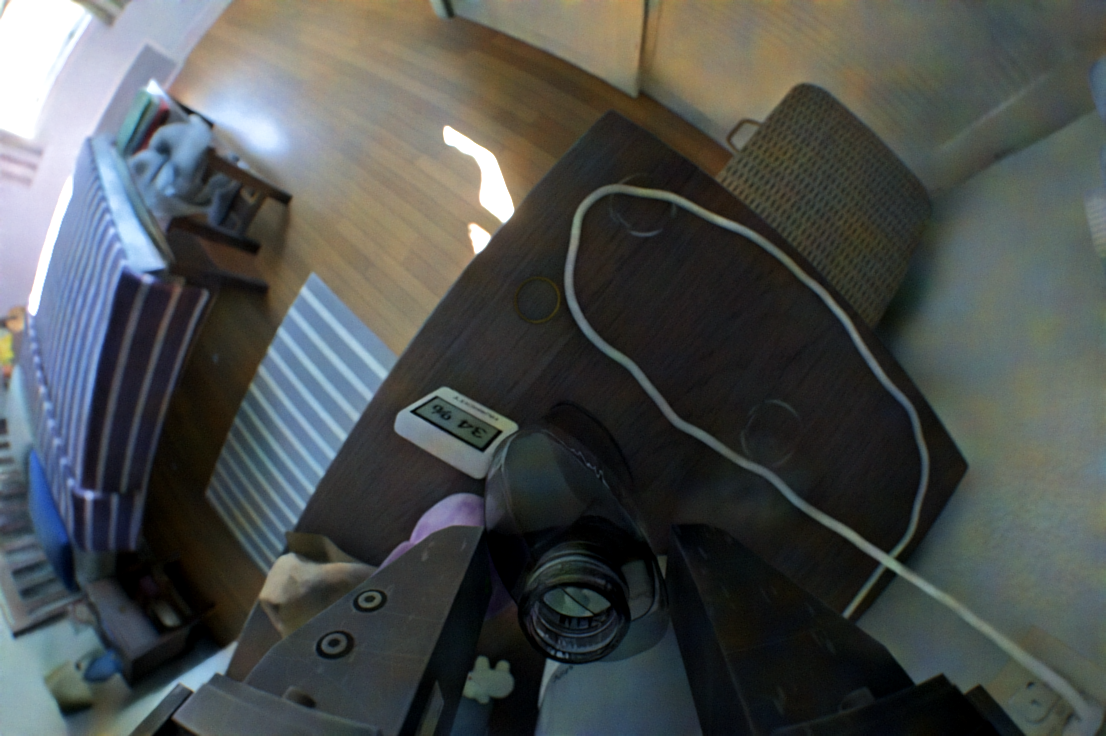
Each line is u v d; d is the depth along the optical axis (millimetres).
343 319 1183
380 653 59
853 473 244
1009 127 276
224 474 1292
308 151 1193
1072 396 146
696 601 77
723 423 256
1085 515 100
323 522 297
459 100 1114
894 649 203
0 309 936
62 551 749
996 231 320
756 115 805
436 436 214
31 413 815
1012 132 276
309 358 1206
